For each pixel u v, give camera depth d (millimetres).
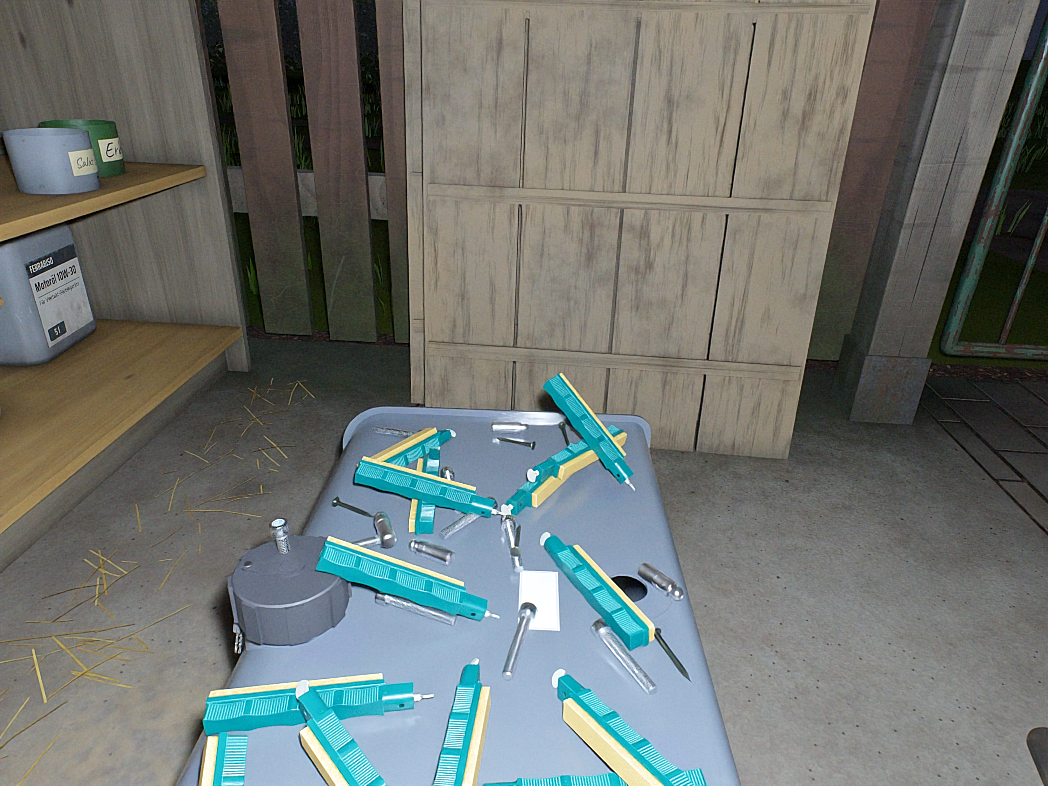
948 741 704
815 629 833
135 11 1162
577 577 498
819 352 1392
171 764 659
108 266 1358
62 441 980
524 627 460
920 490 1109
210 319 1389
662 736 400
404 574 462
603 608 471
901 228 1168
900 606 873
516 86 1032
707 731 404
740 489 1096
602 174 1060
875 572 929
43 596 850
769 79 994
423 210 1107
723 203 1054
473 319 1158
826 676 771
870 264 1277
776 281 1085
